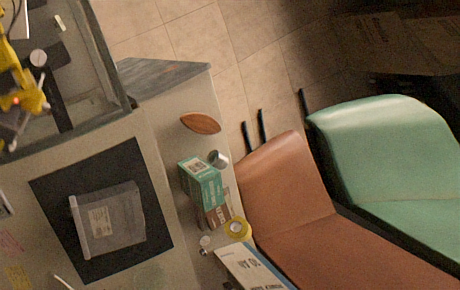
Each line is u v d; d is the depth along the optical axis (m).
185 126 0.770
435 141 1.131
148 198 0.663
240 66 1.623
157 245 0.660
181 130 0.770
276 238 1.126
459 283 0.951
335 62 1.624
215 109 0.771
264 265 0.677
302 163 1.123
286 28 1.629
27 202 0.667
